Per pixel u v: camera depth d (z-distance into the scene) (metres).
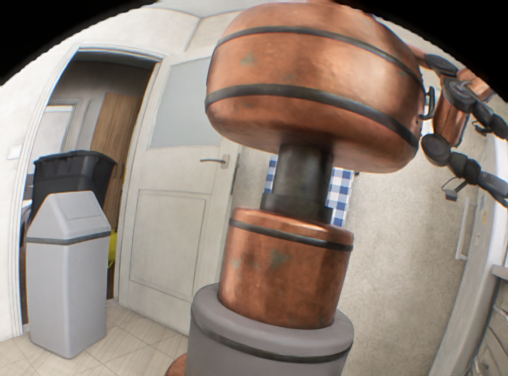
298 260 0.444
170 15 0.894
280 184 0.460
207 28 1.185
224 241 1.619
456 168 0.398
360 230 1.346
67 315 1.349
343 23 0.175
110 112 2.264
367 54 0.213
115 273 2.201
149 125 1.566
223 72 0.301
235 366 0.487
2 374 1.207
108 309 2.111
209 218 1.582
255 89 0.291
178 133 1.509
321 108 0.288
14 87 0.548
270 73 0.269
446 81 0.213
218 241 1.600
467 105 0.226
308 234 0.426
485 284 0.658
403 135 0.306
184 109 1.426
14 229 1.249
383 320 1.420
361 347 1.525
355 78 0.246
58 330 1.389
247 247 0.463
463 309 0.883
